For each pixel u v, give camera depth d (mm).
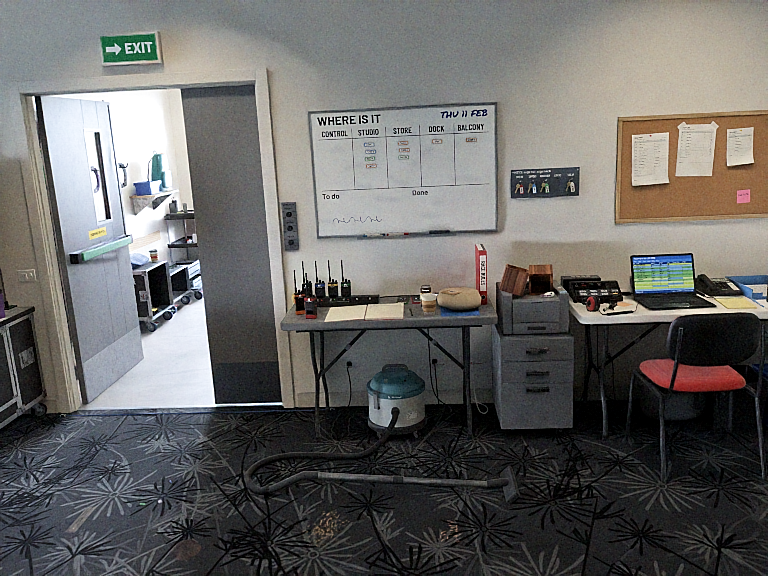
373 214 4092
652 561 2693
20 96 4050
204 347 5795
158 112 8177
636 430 3842
